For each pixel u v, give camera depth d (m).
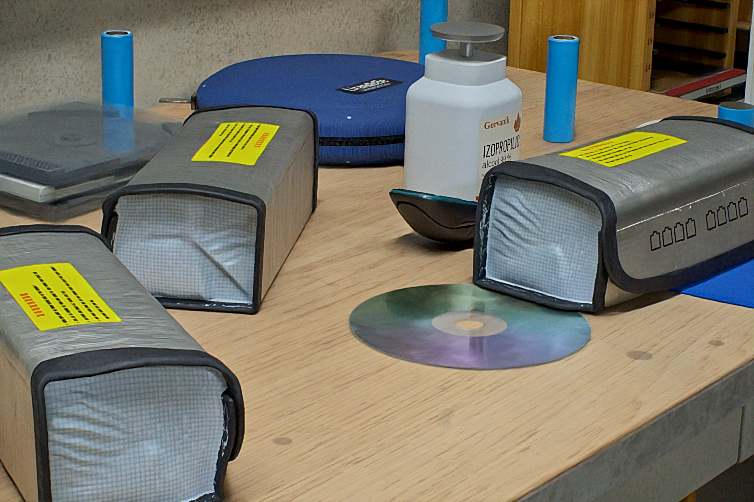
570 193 0.943
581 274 0.944
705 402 0.860
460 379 0.856
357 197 1.130
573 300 0.948
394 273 0.997
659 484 0.960
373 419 0.809
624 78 1.506
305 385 0.844
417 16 1.578
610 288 0.943
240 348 0.886
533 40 1.551
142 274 0.937
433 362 0.872
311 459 0.768
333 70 1.287
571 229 0.945
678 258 0.971
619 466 0.804
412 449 0.780
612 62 1.509
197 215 0.927
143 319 0.737
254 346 0.889
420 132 1.100
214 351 0.881
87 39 1.279
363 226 1.075
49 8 1.245
